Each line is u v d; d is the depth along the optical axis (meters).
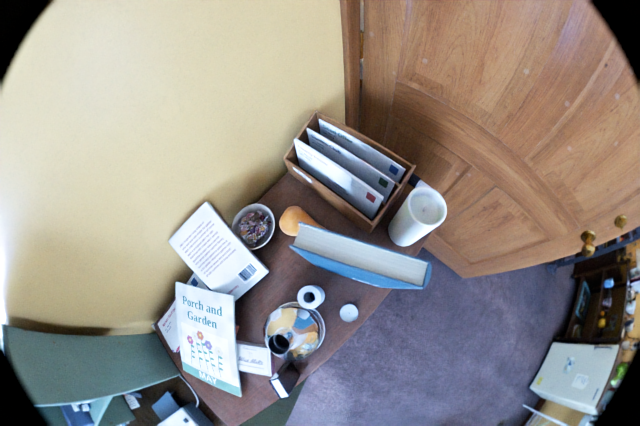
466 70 0.273
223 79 0.247
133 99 0.151
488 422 0.492
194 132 0.273
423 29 0.260
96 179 0.157
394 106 0.524
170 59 0.157
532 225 0.387
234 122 0.327
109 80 0.103
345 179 0.388
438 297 1.024
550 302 0.755
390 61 0.396
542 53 0.100
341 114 0.588
